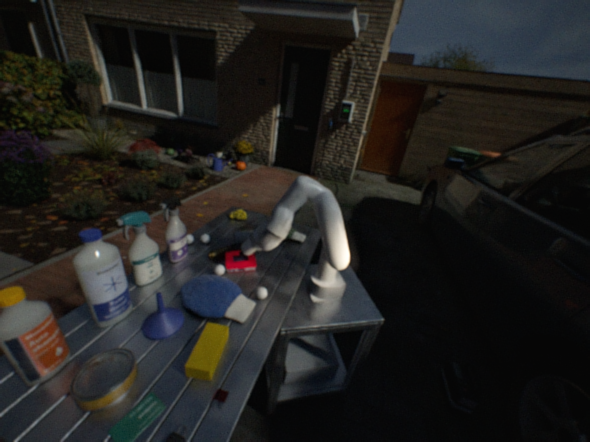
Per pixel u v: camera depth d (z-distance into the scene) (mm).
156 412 513
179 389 558
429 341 1653
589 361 962
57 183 3019
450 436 1175
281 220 783
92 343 631
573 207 2166
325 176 4886
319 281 980
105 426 487
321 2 3080
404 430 1165
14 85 4670
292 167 5138
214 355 596
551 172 1526
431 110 5115
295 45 4170
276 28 3953
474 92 4789
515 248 1424
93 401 490
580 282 1032
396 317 1808
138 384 557
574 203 2150
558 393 1027
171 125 5477
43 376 532
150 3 4539
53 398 517
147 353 625
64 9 5114
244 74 4544
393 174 5878
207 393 559
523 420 1139
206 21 4370
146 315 719
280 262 1049
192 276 893
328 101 4301
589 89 4320
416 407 1263
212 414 525
